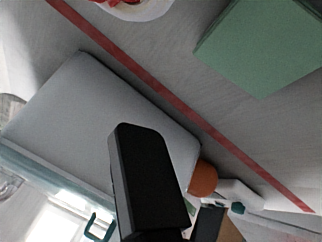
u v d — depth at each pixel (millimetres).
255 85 184
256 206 388
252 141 281
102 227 2978
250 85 186
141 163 80
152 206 72
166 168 87
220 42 165
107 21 217
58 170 213
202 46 174
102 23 222
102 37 237
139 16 141
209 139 318
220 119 270
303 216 466
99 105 255
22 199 2327
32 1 236
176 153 298
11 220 2253
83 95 248
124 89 277
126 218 68
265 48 156
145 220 68
